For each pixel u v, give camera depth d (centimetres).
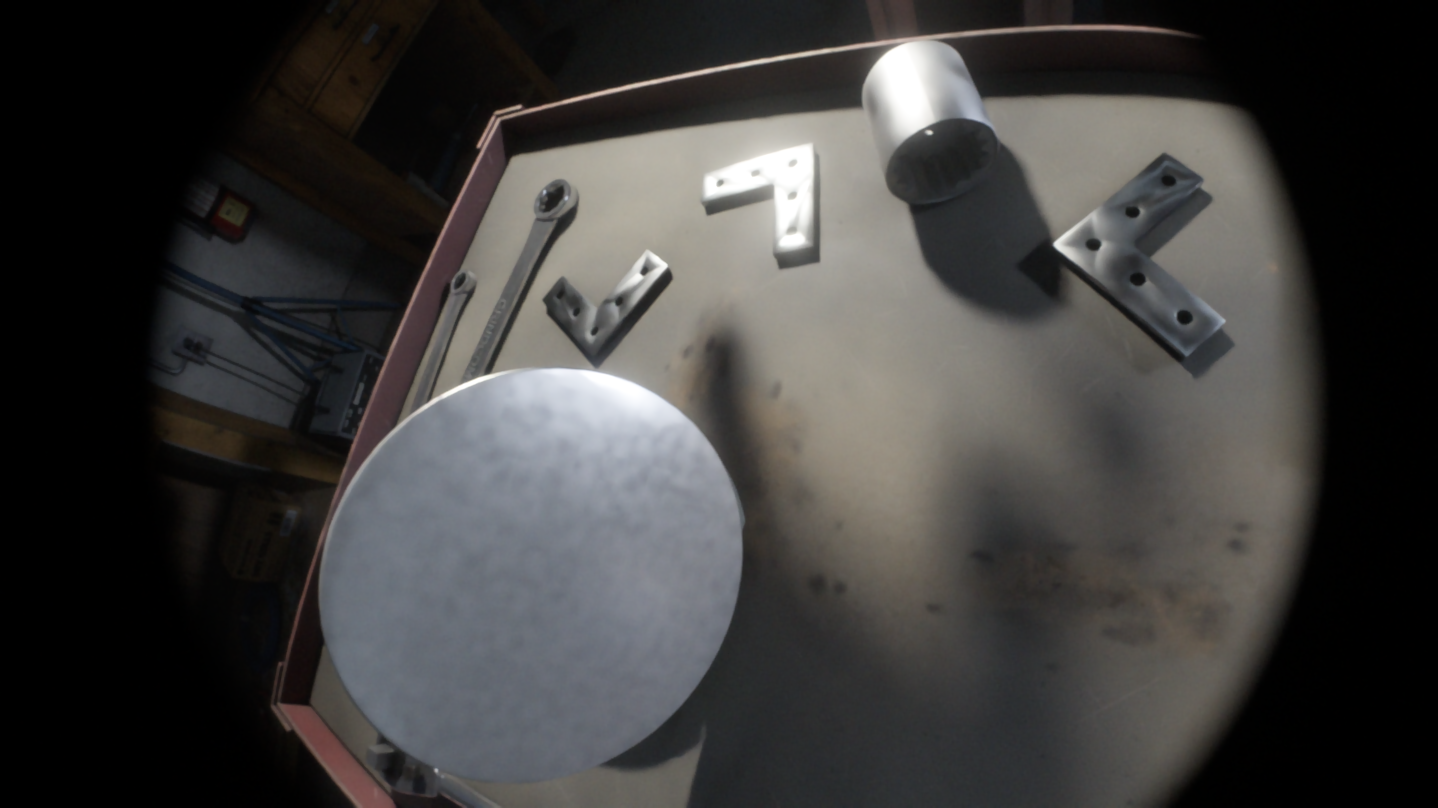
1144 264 16.5
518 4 215.4
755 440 21.2
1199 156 16.9
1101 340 16.8
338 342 153.8
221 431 109.0
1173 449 14.9
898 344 19.9
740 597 19.5
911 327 19.9
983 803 14.1
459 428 13.8
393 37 129.3
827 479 19.4
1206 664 12.7
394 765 22.4
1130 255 16.7
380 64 128.3
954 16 51.9
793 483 19.9
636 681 16.5
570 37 206.3
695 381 23.4
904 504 18.0
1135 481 15.2
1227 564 13.3
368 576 12.5
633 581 16.4
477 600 13.9
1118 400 16.1
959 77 17.9
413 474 13.2
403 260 196.9
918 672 16.2
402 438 13.1
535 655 14.7
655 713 16.9
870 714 16.3
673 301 25.5
